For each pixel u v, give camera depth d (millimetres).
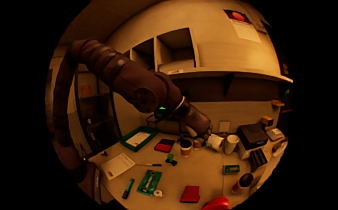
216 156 342
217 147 363
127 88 121
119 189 136
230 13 254
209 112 539
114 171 239
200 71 306
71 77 114
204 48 471
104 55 105
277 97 205
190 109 229
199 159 358
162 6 503
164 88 150
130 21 725
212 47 445
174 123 667
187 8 421
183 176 259
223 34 388
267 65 234
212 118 535
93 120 870
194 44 290
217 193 108
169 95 192
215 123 530
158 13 549
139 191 158
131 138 609
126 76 116
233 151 323
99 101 1359
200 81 533
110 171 227
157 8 532
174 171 299
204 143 224
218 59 448
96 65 103
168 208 82
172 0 430
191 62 321
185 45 487
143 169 307
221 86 476
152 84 130
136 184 199
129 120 952
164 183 224
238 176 139
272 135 170
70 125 594
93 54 96
